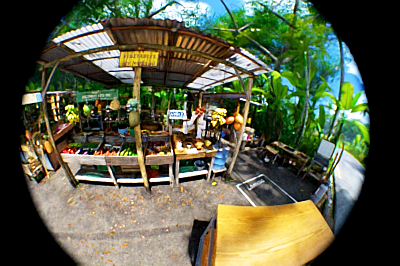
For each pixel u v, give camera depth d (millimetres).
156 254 598
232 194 1680
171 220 1110
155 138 1819
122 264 334
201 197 1598
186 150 1632
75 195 817
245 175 2249
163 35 756
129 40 734
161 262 514
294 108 4039
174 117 4970
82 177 1087
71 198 717
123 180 1425
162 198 1469
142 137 1703
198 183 1941
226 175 2066
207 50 1078
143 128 2912
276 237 277
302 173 2101
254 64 1176
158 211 1214
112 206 1029
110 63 1185
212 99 7280
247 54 966
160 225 1000
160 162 1441
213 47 990
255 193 1663
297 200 1232
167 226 1007
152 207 1258
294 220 334
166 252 650
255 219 437
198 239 871
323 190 760
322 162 1503
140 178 1585
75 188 925
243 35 4675
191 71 1949
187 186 1830
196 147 1779
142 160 1251
